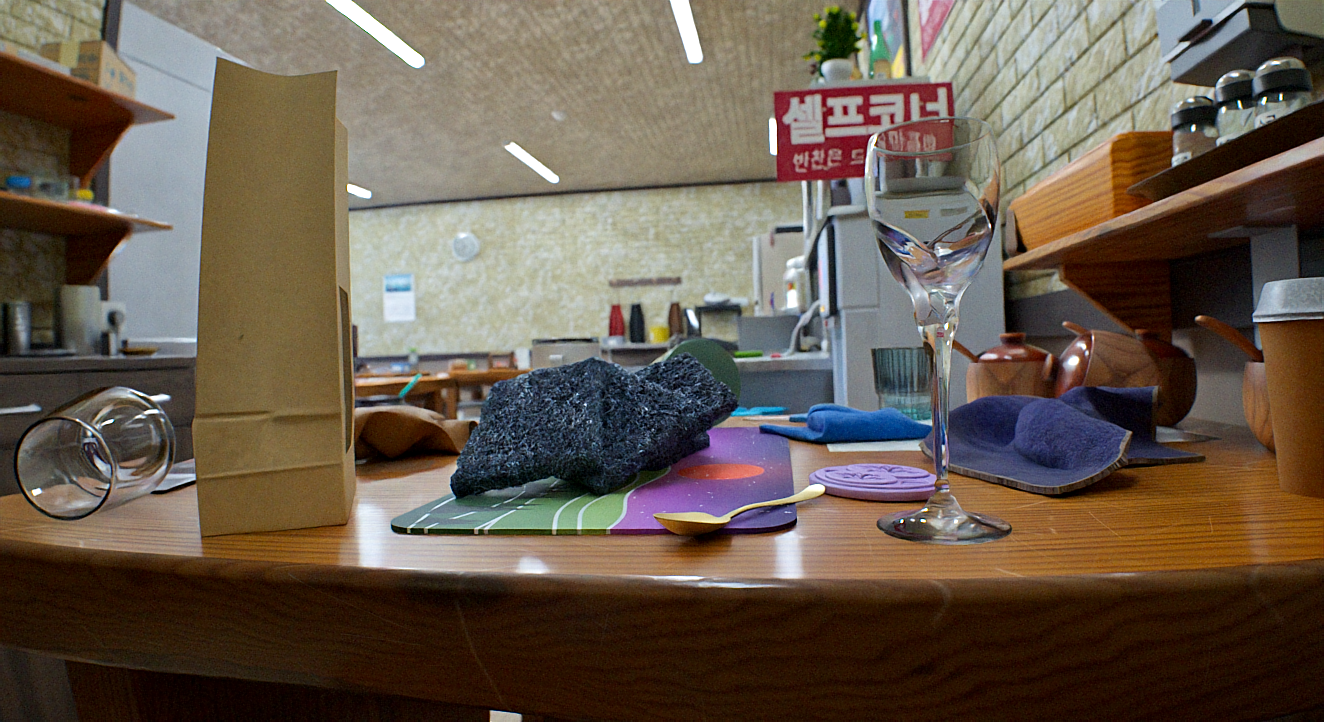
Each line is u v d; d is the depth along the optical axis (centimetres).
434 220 741.4
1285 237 53.8
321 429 38.8
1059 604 25.7
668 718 29.2
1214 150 43.3
